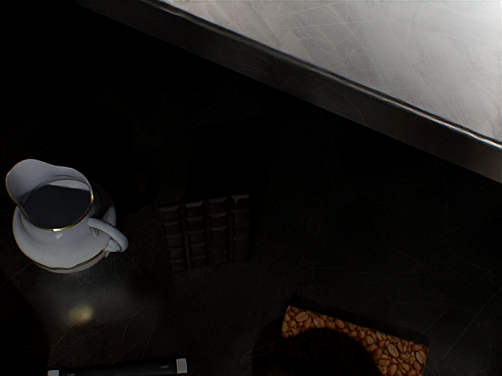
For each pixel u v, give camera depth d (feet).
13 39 3.289
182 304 2.875
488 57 2.362
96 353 2.810
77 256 2.728
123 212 3.007
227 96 3.192
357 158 3.090
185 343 2.823
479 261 2.935
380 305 2.874
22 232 2.742
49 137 3.124
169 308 2.870
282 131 3.133
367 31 2.396
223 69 3.238
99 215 2.728
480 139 2.269
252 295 2.888
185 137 3.124
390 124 2.380
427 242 2.962
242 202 2.613
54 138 3.122
